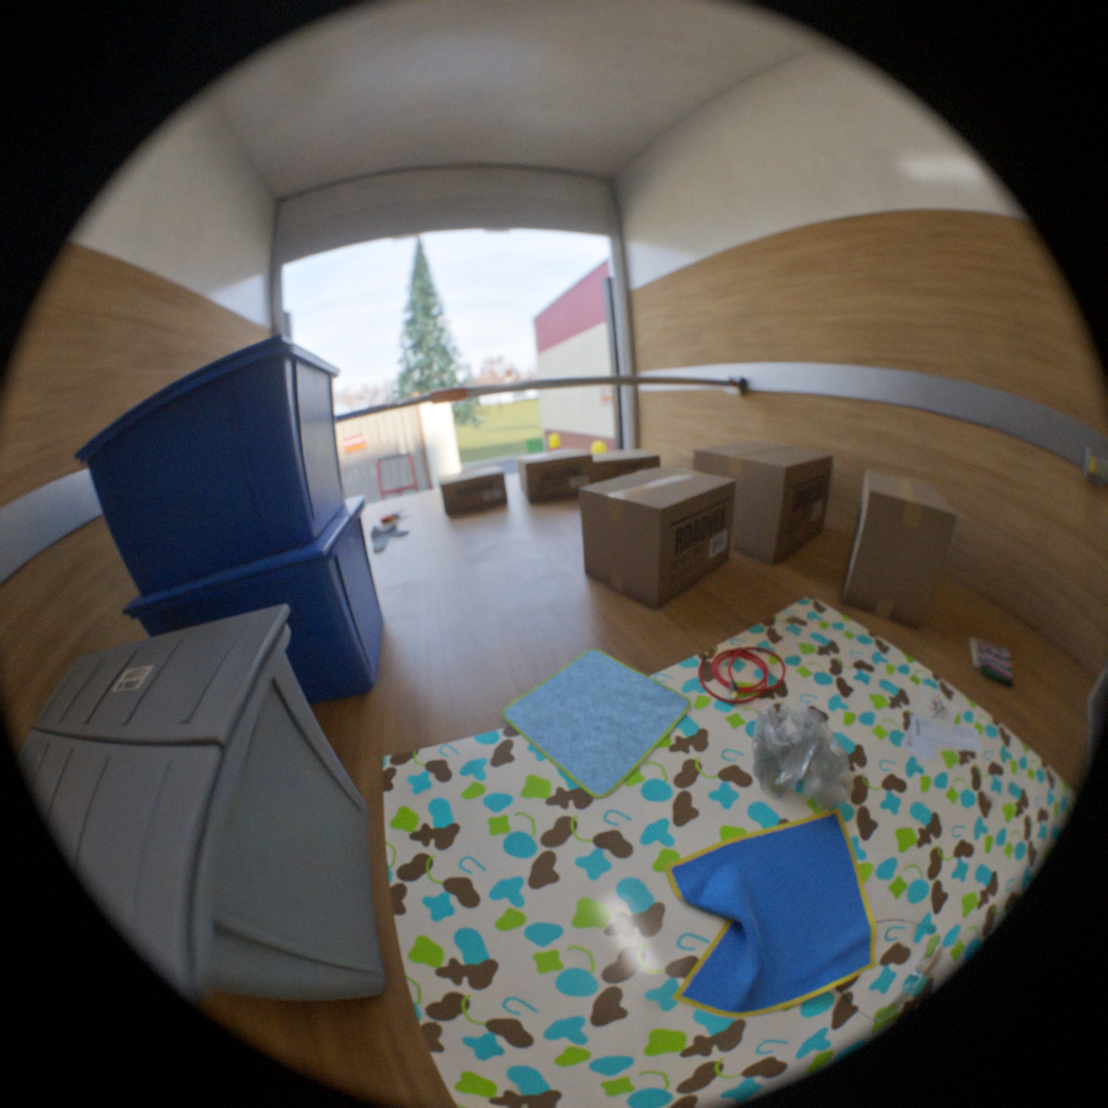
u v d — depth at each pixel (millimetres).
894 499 517
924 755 270
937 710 323
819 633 608
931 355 520
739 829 307
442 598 926
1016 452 318
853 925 120
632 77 504
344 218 1172
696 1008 107
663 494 771
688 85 489
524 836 346
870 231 483
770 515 863
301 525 455
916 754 281
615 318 2189
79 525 229
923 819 186
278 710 241
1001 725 198
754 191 799
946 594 587
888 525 544
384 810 370
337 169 894
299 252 1181
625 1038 87
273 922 86
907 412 686
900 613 556
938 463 622
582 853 319
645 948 194
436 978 159
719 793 363
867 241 520
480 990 152
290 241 1108
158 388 494
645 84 544
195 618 393
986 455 435
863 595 631
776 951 141
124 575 386
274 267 1123
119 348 271
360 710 555
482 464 9314
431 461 5510
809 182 556
